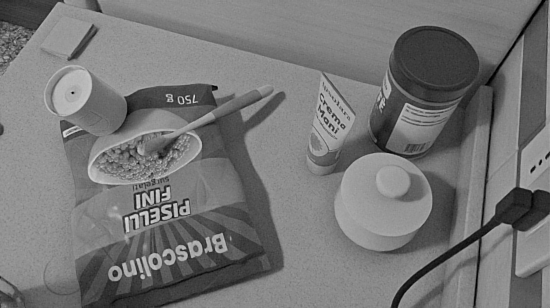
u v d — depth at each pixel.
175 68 0.621
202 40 0.648
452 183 0.564
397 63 0.470
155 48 0.635
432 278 0.507
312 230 0.524
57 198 0.524
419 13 0.543
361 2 0.553
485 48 0.559
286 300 0.486
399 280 0.503
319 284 0.496
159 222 0.470
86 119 0.474
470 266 0.463
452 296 0.463
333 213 0.536
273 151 0.570
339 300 0.489
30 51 0.620
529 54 0.495
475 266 0.464
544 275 0.340
